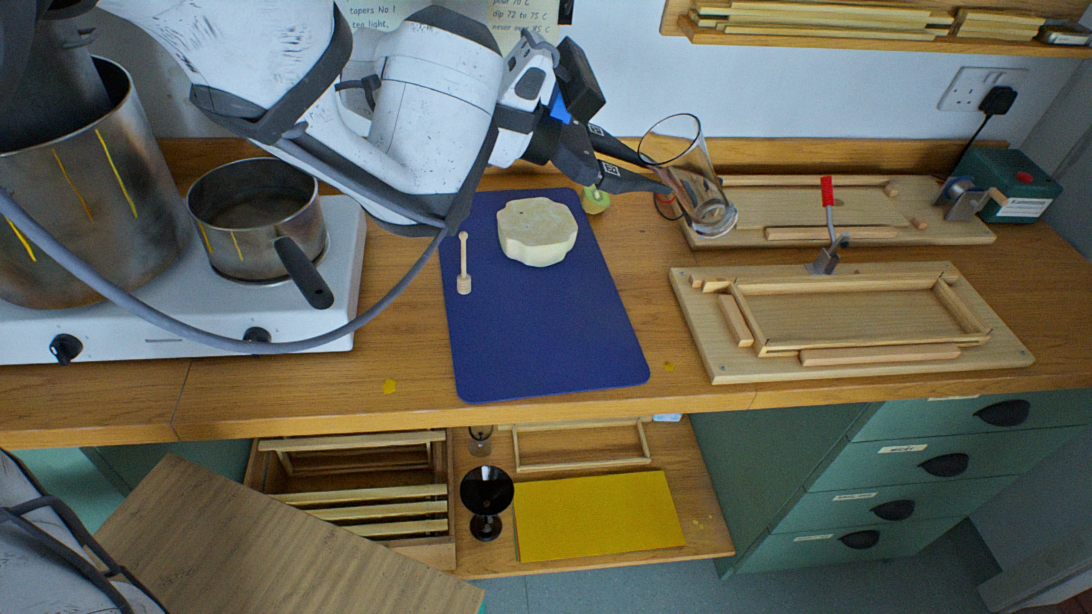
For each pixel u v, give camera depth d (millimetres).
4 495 328
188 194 740
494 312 862
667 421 1660
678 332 863
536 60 534
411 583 669
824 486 1106
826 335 853
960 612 1489
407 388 765
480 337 827
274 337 759
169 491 724
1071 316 944
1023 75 1091
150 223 717
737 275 909
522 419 779
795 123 1129
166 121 991
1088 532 1246
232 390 745
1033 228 1111
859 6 913
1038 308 952
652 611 1450
